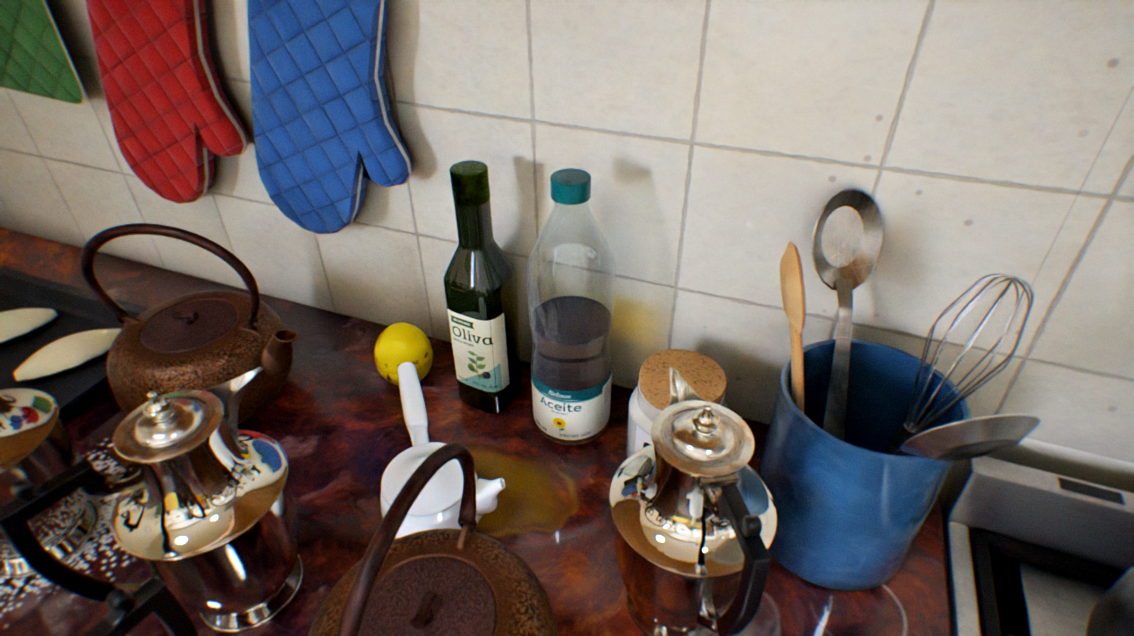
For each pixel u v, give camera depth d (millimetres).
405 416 630
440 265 765
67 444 569
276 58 632
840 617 542
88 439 710
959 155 499
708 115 552
